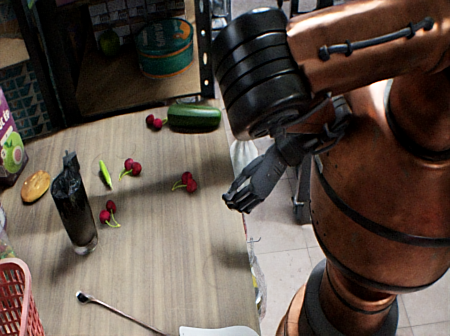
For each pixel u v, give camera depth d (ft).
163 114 3.360
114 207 2.855
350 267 2.580
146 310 2.483
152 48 3.491
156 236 2.737
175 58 3.517
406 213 2.017
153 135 3.245
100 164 3.063
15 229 3.015
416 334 5.518
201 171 2.958
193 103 3.372
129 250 2.720
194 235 2.688
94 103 3.659
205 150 3.060
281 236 6.699
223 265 2.542
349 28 1.110
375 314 3.131
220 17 9.490
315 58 1.130
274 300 6.172
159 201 2.882
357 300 3.086
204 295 2.465
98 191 3.039
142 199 2.919
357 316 3.198
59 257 2.800
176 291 2.510
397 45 1.121
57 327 2.536
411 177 1.828
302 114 1.262
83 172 3.175
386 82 1.818
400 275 2.384
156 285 2.555
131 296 2.548
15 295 2.043
